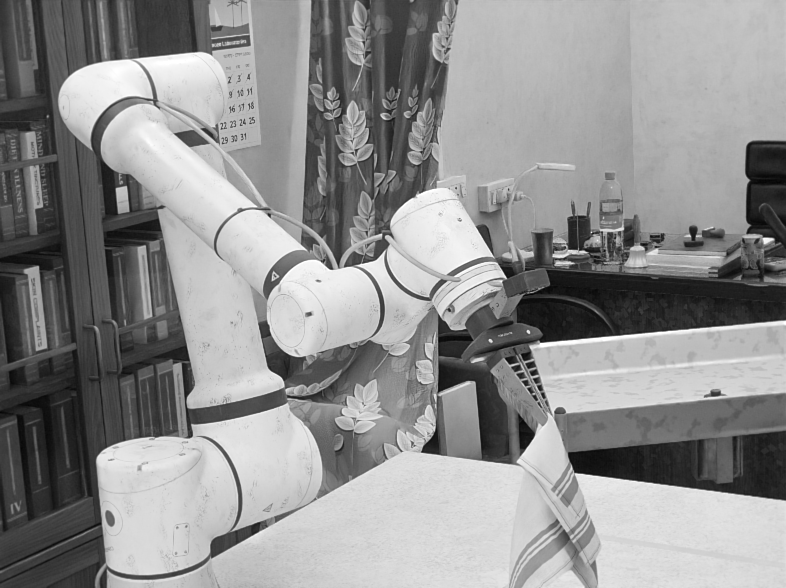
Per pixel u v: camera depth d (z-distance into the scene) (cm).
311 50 437.9
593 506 287.8
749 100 590.6
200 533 239.7
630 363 398.5
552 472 199.9
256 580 262.7
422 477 309.1
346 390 413.0
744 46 587.3
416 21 405.4
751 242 466.9
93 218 329.5
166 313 350.7
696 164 607.5
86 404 331.5
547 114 560.8
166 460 235.2
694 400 339.7
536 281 199.9
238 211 218.7
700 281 471.8
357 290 209.4
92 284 330.6
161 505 234.3
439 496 297.9
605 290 495.5
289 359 431.4
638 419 340.0
